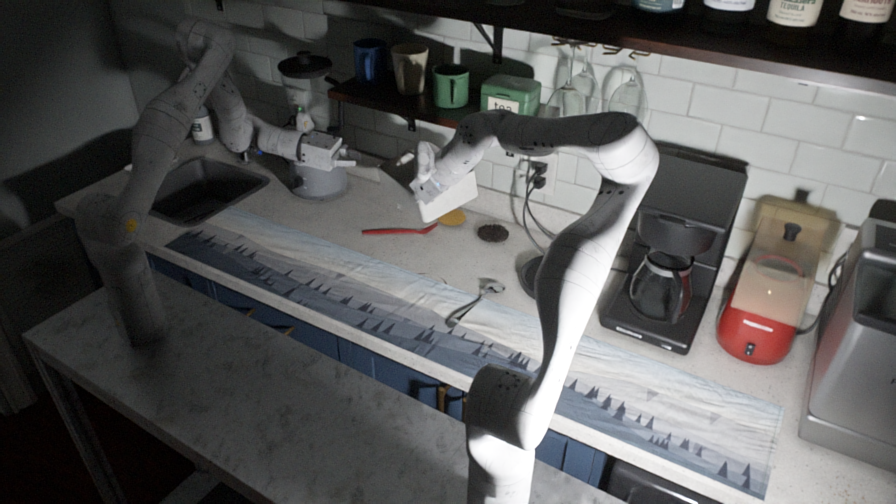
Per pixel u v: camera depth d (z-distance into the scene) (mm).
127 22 2233
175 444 1202
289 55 1911
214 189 2134
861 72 1027
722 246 1365
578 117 1021
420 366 1353
